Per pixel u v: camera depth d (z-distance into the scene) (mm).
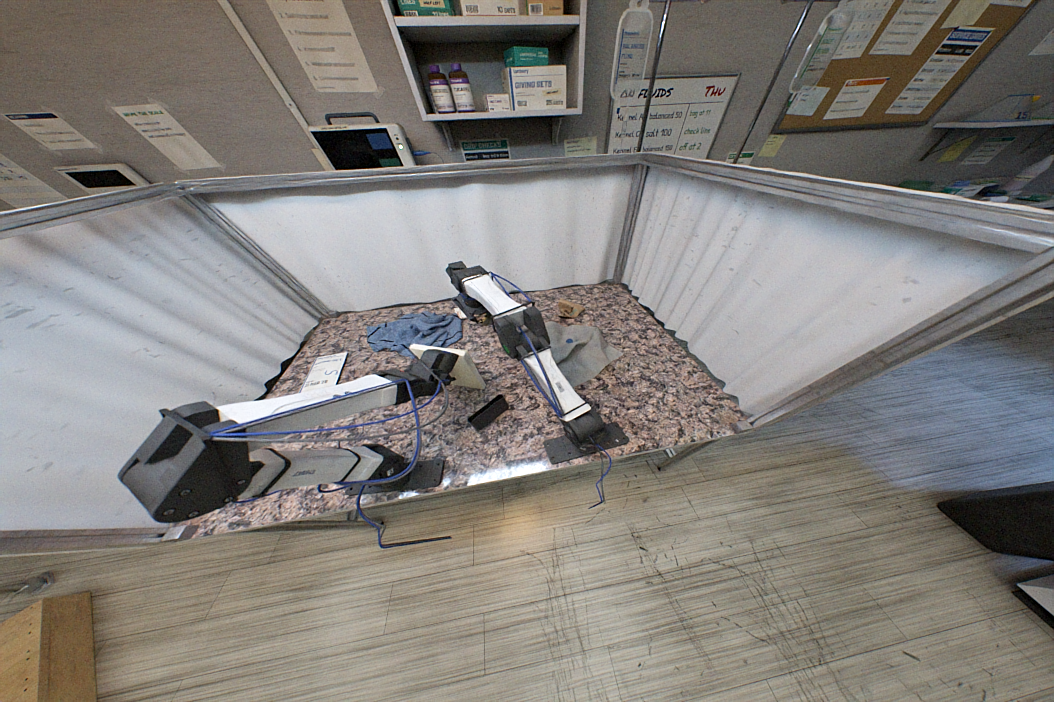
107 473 472
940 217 298
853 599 875
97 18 745
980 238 273
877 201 339
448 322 1003
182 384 617
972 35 1078
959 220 286
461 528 1068
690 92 1087
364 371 849
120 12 743
